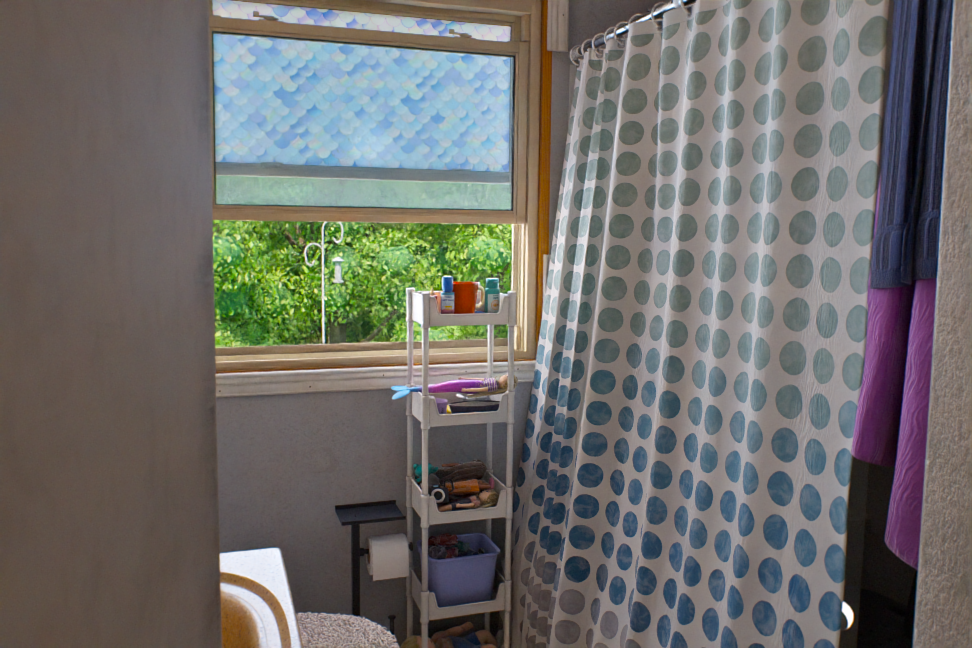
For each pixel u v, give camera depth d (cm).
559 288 224.6
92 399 53.4
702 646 154.7
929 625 98.7
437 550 222.9
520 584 227.1
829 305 134.1
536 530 227.0
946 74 108.0
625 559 185.3
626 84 196.4
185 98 67.0
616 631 183.0
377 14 229.3
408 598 234.4
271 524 226.8
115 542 56.7
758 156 155.0
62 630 50.3
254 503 224.8
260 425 223.3
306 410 226.9
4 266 44.2
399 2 228.2
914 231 112.3
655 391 184.0
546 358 230.1
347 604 235.8
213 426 74.0
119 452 57.1
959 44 93.2
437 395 232.2
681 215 173.6
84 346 52.4
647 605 171.1
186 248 67.7
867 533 216.6
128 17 57.3
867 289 125.8
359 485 233.6
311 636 184.3
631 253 195.3
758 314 148.8
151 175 61.2
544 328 243.2
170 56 64.1
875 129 126.7
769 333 145.2
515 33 241.8
